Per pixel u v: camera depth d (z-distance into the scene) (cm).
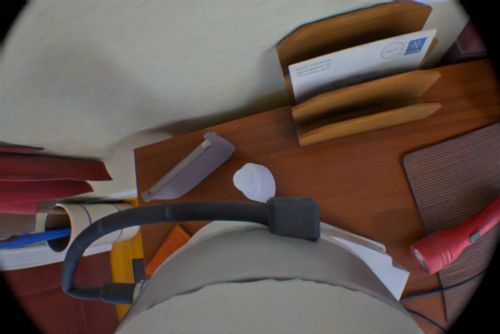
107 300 8.3
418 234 29.8
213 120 48.2
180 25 22.4
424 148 30.8
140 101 35.5
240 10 21.9
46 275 98.0
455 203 28.5
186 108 40.7
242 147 39.3
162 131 49.2
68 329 98.7
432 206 29.4
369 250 25.0
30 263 91.4
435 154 30.2
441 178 29.6
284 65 30.9
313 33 25.3
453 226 28.1
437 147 30.3
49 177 42.6
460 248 24.5
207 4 20.5
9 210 40.1
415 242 27.7
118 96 32.9
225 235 5.6
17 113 30.4
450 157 29.6
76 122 37.7
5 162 36.6
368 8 22.8
